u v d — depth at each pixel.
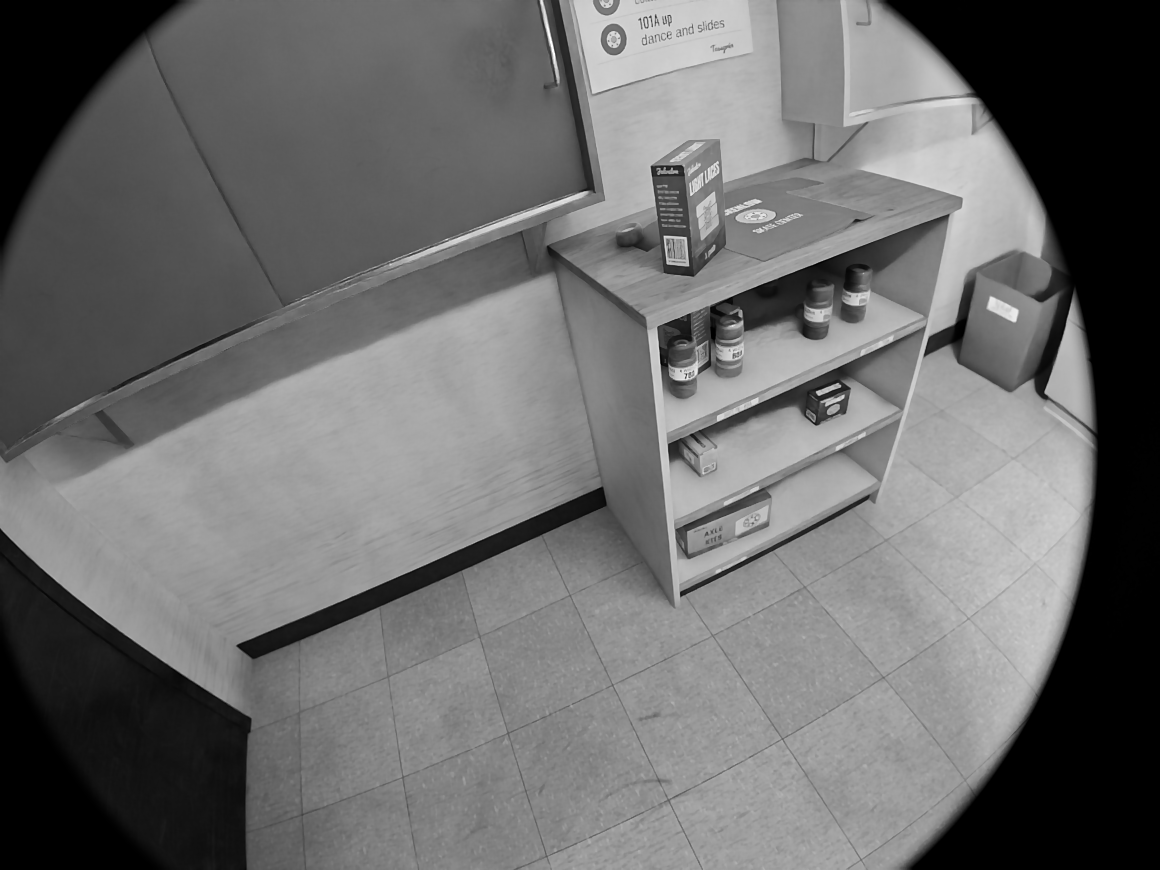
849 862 0.848
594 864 0.986
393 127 0.766
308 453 1.248
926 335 1.071
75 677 0.895
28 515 0.945
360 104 0.731
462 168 0.837
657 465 1.040
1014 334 1.500
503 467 1.487
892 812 0.890
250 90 0.668
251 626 1.528
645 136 1.063
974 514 1.333
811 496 1.433
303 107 0.707
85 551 1.089
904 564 1.295
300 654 1.588
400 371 1.203
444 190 0.849
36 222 0.630
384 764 1.259
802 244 0.835
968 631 1.109
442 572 1.658
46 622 0.879
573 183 0.912
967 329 1.690
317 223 0.812
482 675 1.390
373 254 0.872
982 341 1.646
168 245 0.734
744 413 1.365
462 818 1.119
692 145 0.780
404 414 1.275
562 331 1.285
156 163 0.663
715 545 1.380
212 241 0.755
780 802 0.981
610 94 0.989
